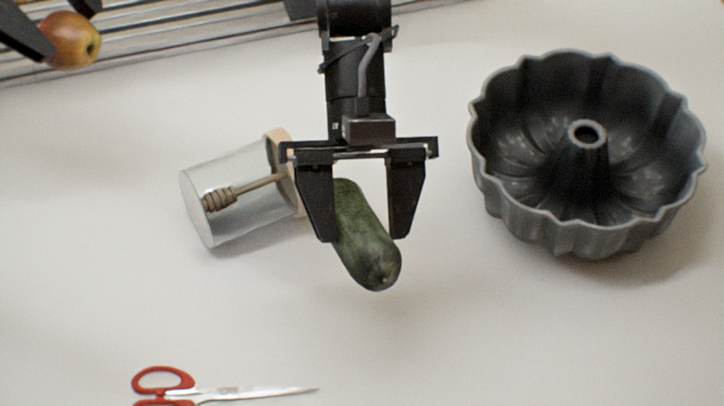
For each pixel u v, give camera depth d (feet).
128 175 5.145
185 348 4.658
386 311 4.771
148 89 5.431
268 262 4.897
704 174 5.198
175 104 5.381
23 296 4.782
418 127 5.325
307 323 4.733
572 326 4.743
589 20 5.730
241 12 5.577
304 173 4.213
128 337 4.682
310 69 5.517
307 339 4.691
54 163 5.176
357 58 4.211
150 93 5.417
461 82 5.485
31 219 5.002
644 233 4.723
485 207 4.908
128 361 4.620
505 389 4.576
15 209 5.031
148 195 5.085
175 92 5.423
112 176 5.140
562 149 4.910
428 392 4.564
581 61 5.169
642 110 5.195
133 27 5.545
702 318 4.772
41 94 5.404
